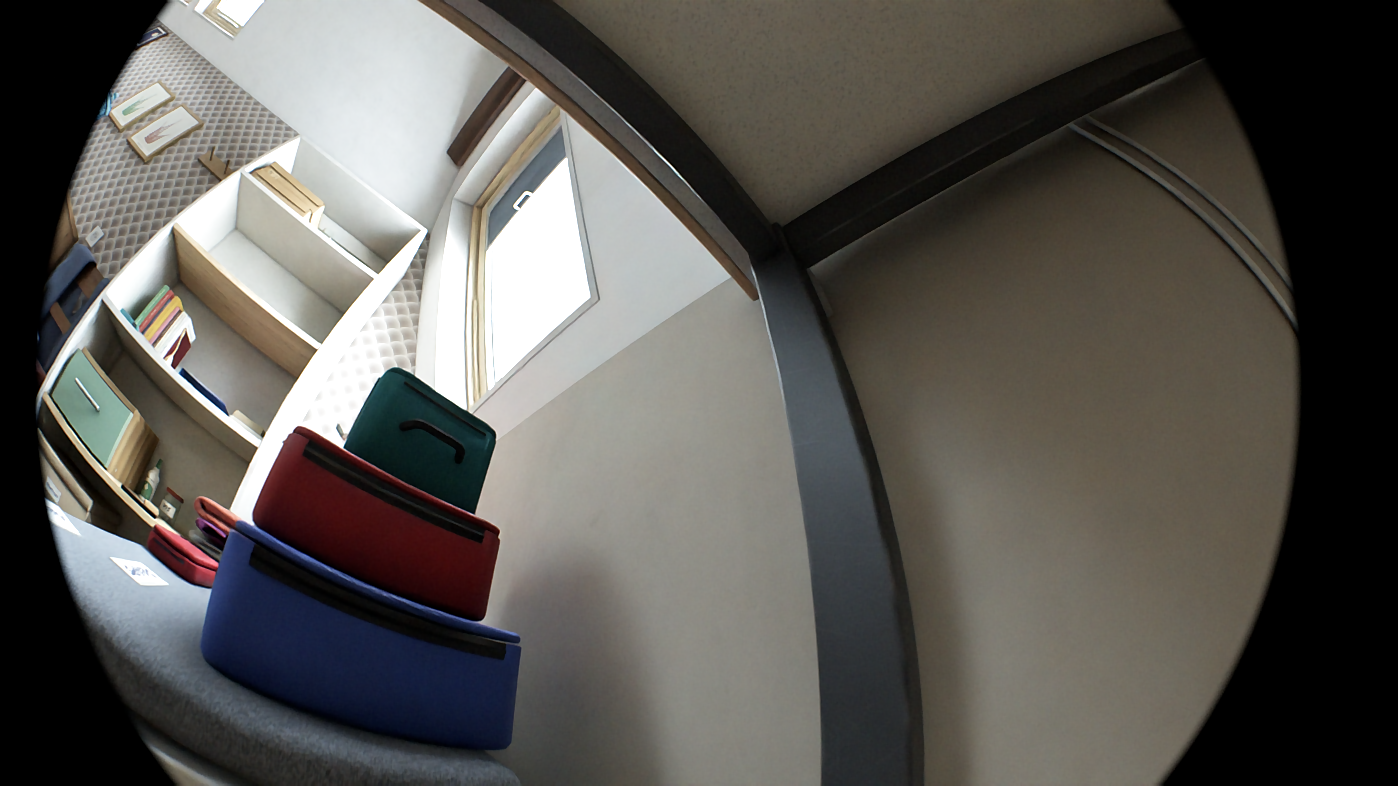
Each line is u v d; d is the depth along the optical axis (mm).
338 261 933
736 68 211
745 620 227
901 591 121
